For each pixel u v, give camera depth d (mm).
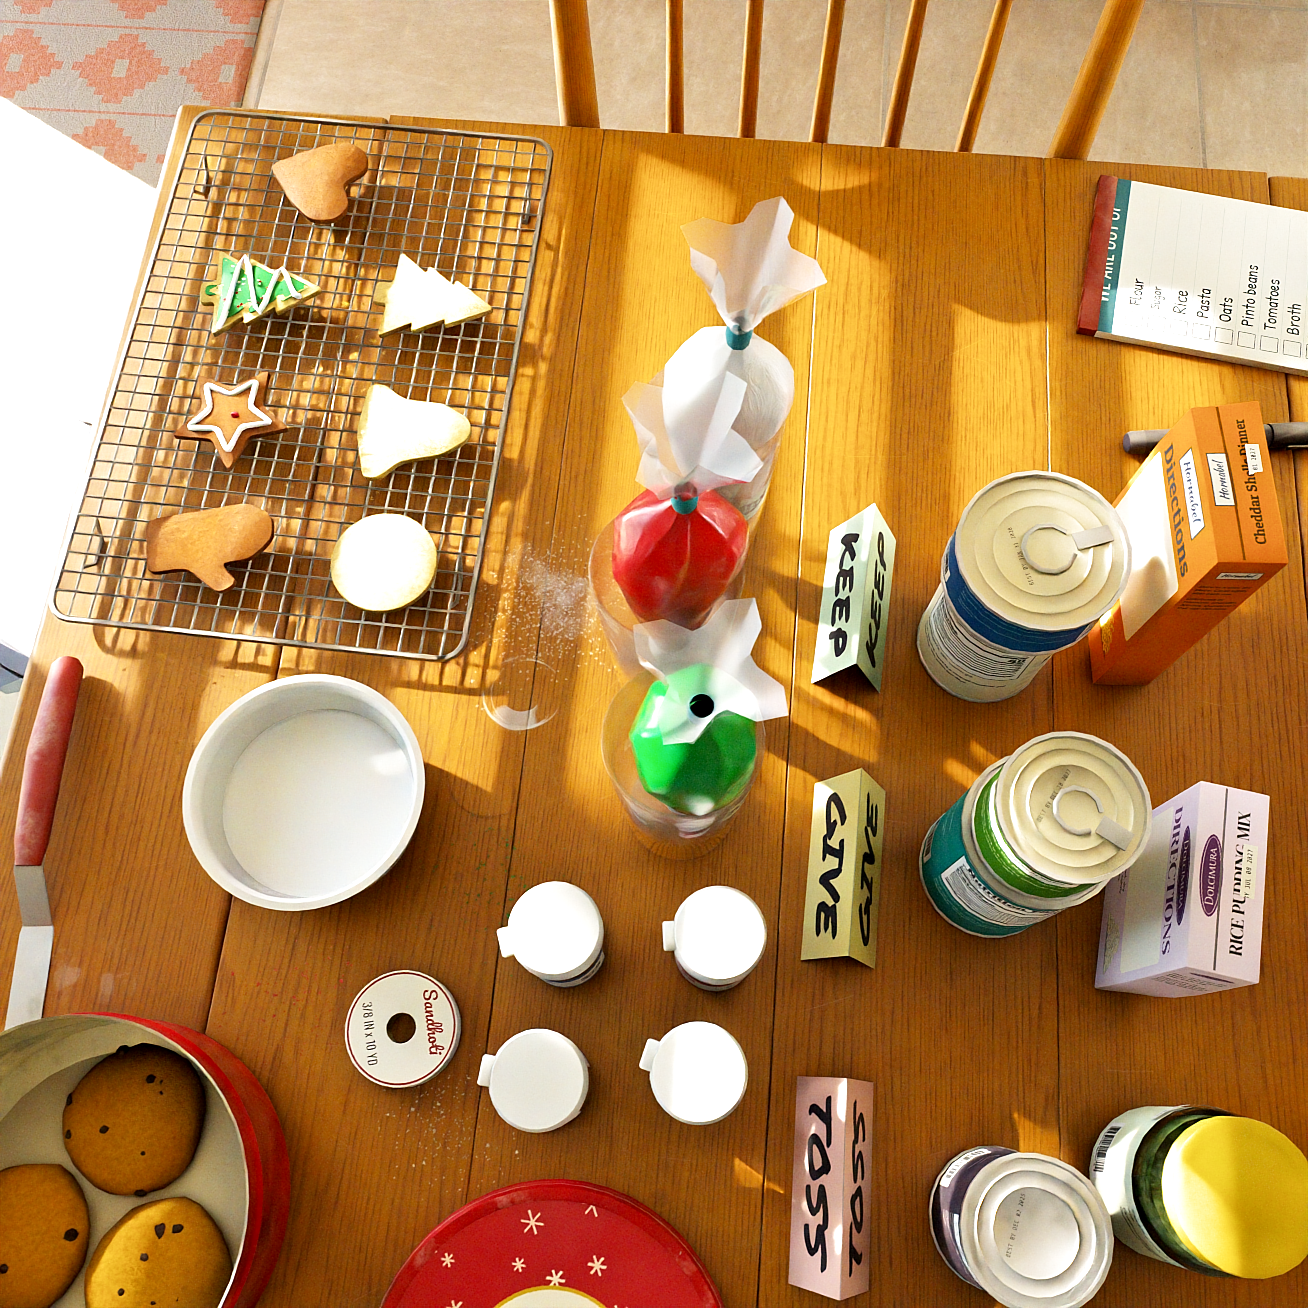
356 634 759
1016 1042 677
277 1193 631
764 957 693
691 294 838
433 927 700
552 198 865
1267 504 585
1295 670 746
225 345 810
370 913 703
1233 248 838
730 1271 641
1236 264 834
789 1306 635
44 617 765
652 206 862
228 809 697
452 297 810
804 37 1874
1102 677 731
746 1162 658
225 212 864
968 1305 634
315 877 684
